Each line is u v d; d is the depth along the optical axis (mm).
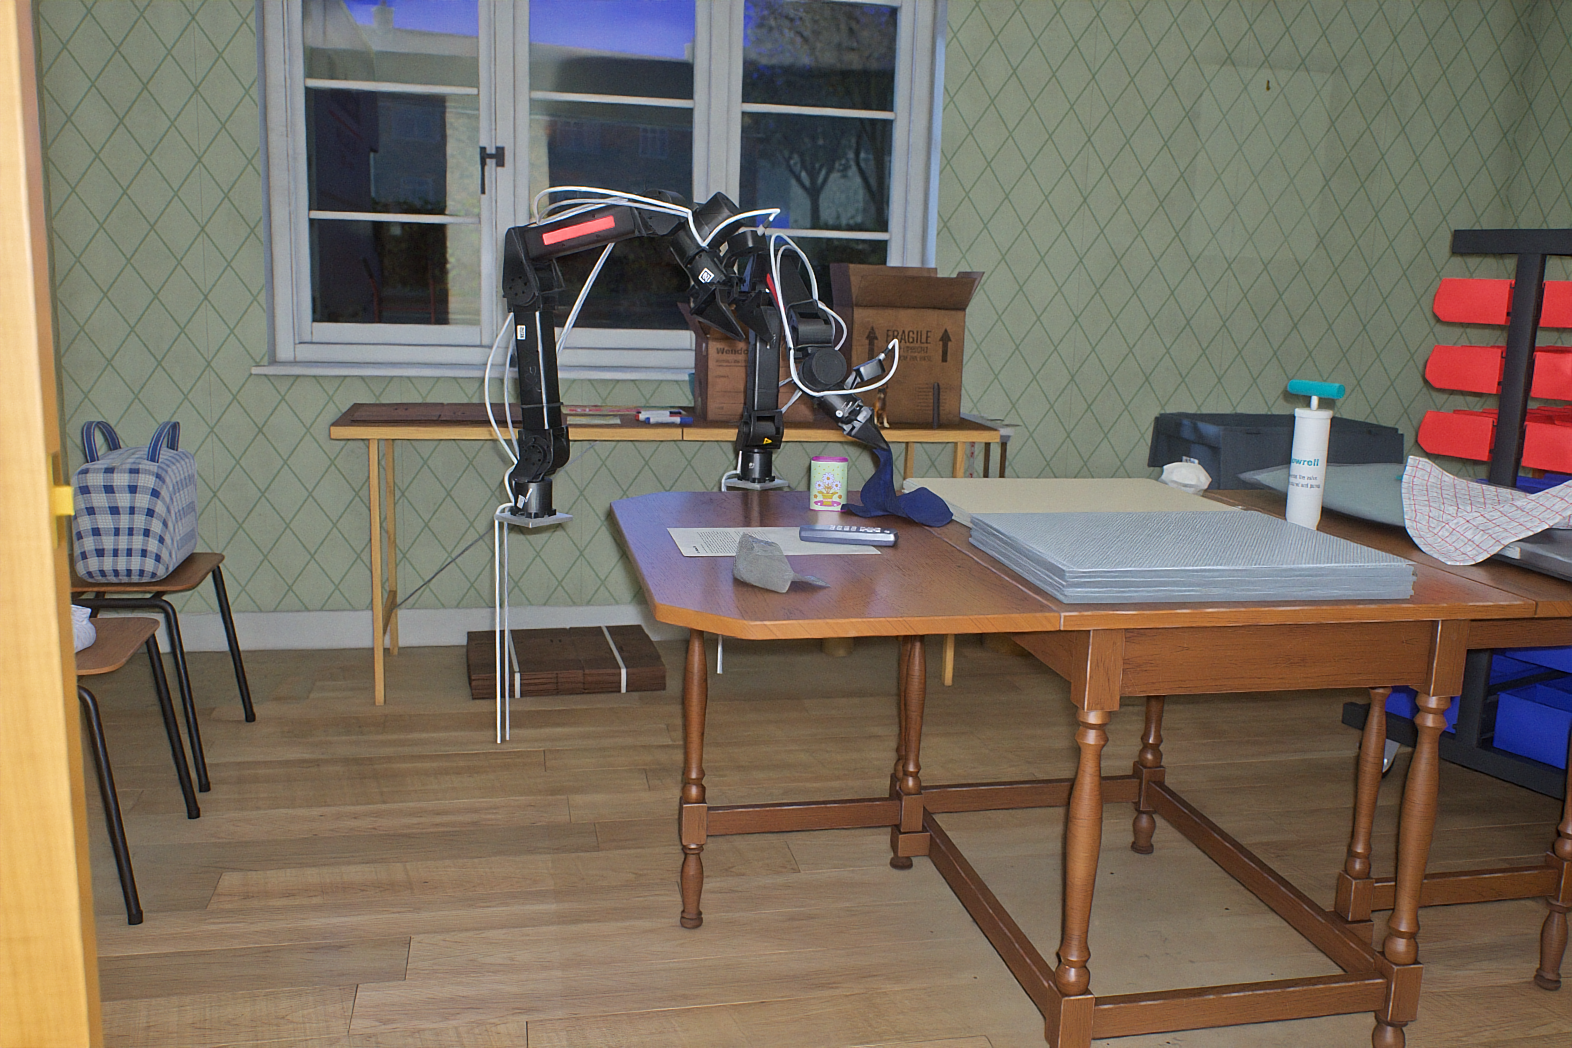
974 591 1771
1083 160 4228
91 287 3701
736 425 3603
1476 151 4510
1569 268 4297
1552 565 1946
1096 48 4169
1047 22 4121
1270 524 2071
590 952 2289
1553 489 2090
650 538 2057
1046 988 1913
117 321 3732
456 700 3583
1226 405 4494
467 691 3661
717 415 3680
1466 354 2890
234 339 3805
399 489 3980
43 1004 908
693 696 2296
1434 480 2342
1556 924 2237
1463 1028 2134
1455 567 2027
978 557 1986
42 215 847
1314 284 4477
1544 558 1961
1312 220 4432
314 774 3037
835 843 2761
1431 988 2255
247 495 3893
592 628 4082
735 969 2249
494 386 3981
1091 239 4284
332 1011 2081
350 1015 2072
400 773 3061
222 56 3661
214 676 3714
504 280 2063
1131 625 1695
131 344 3750
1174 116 4264
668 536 2076
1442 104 4451
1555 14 4340
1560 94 4324
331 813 2826
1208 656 1794
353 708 3491
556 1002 2130
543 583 4124
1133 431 4441
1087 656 1746
